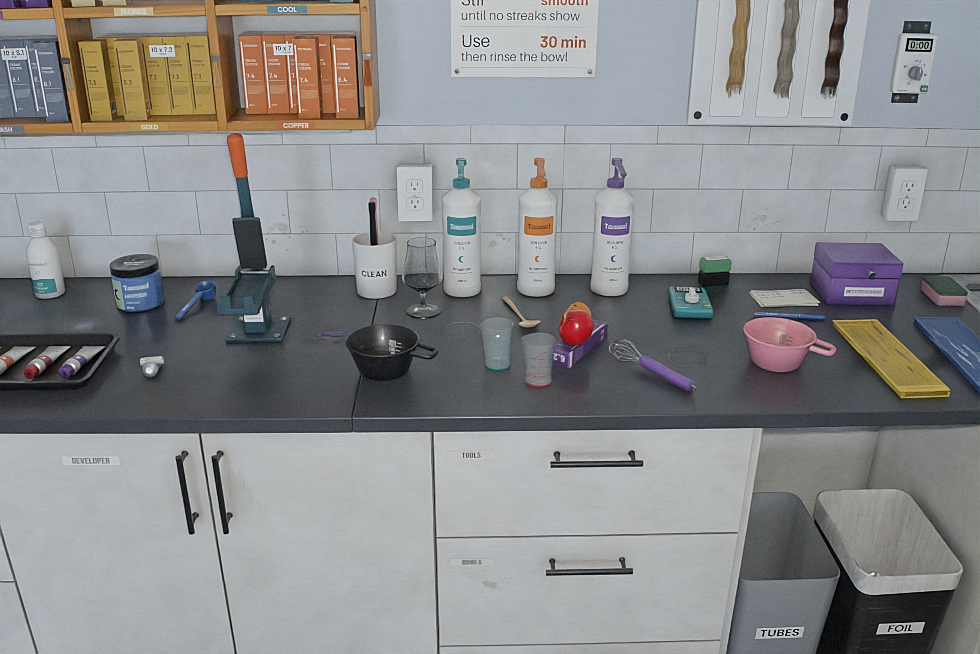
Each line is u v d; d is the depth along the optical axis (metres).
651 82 1.895
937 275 2.078
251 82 1.798
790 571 2.068
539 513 1.598
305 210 1.984
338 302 1.914
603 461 1.517
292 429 1.492
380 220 1.999
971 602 1.816
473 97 1.899
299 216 1.989
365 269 1.903
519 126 1.919
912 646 1.882
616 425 1.506
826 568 1.869
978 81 1.910
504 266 2.053
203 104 1.813
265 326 1.748
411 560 1.635
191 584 1.646
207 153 1.924
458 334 1.775
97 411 1.497
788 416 1.509
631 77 1.890
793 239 2.044
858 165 1.975
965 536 1.843
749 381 1.607
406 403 1.530
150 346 1.719
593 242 1.938
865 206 2.015
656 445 1.545
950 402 1.539
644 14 1.836
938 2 1.838
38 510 1.568
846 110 1.913
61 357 1.666
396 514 1.591
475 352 1.705
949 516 1.909
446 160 1.946
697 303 1.860
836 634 1.942
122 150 1.915
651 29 1.849
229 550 1.615
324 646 1.717
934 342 1.690
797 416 1.509
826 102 1.905
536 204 1.856
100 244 2.002
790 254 2.060
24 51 1.756
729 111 1.908
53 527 1.585
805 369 1.649
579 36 1.847
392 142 1.926
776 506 2.068
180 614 1.676
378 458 1.540
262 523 1.591
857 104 1.925
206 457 1.531
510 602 1.683
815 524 2.054
